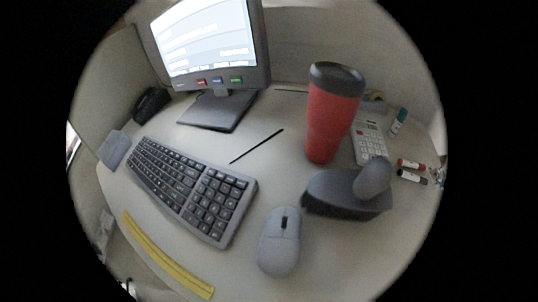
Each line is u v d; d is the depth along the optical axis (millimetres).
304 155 276
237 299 123
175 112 473
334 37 292
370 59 282
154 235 197
